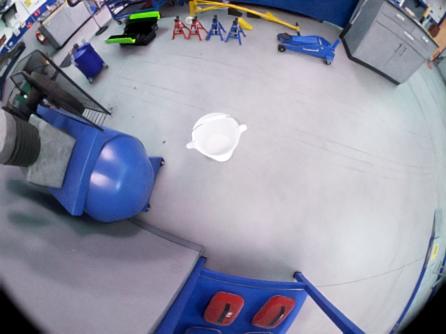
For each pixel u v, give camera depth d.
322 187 0.897
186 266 0.524
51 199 0.464
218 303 0.491
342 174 0.910
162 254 0.566
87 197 0.384
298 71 1.253
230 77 1.257
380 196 0.794
